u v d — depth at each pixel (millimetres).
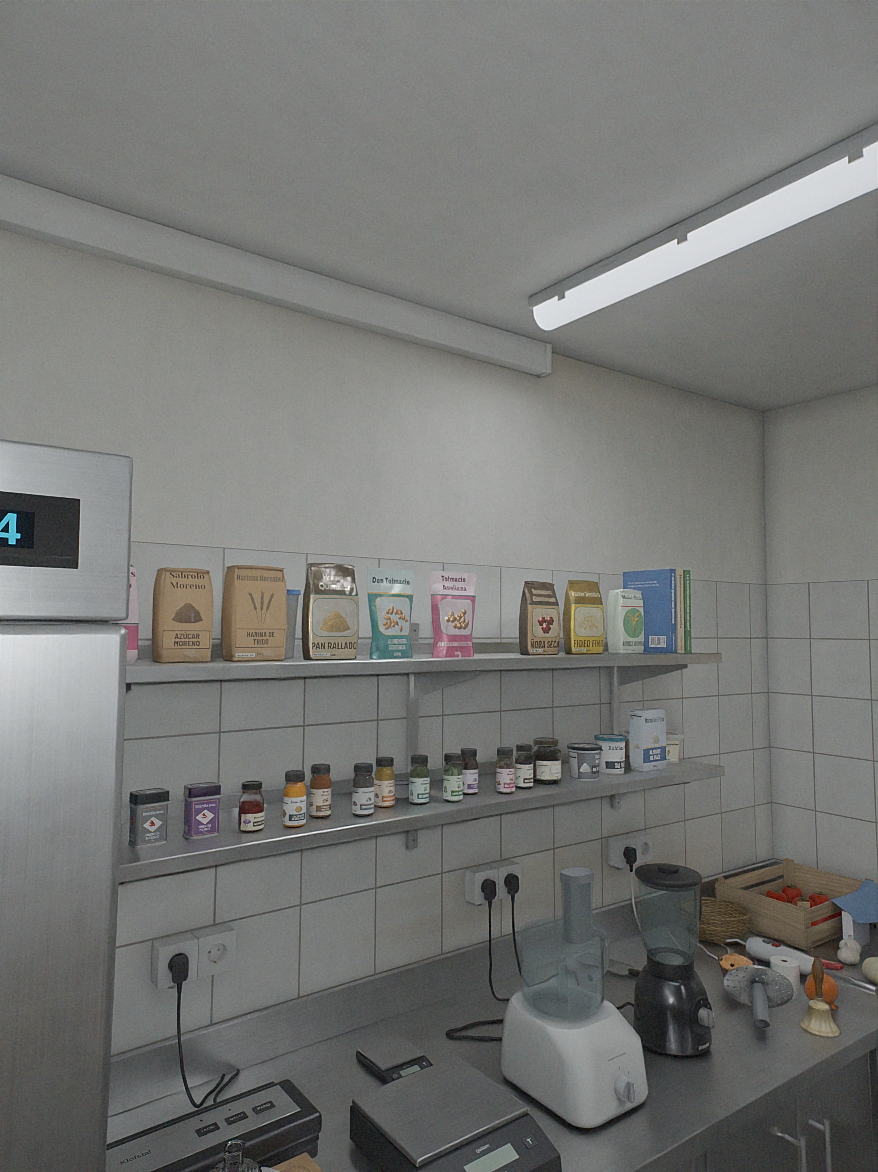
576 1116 1497
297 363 1864
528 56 1168
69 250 1581
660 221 1624
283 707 1805
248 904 1738
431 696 2051
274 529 1811
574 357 2417
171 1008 1634
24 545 761
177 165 1442
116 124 1332
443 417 2114
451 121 1311
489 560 2188
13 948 740
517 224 1634
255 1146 1334
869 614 2687
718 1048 1797
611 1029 1593
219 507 1737
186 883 1661
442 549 2093
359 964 1892
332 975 1849
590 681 2404
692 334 2233
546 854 2264
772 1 1075
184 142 1375
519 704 2230
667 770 2196
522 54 1164
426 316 2039
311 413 1880
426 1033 1844
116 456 816
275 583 1553
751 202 1499
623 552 2519
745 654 2885
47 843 760
